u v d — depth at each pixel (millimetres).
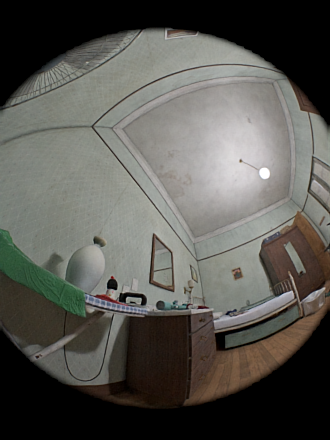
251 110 1214
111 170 1285
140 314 323
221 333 1581
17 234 263
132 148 2165
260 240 2710
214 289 2662
